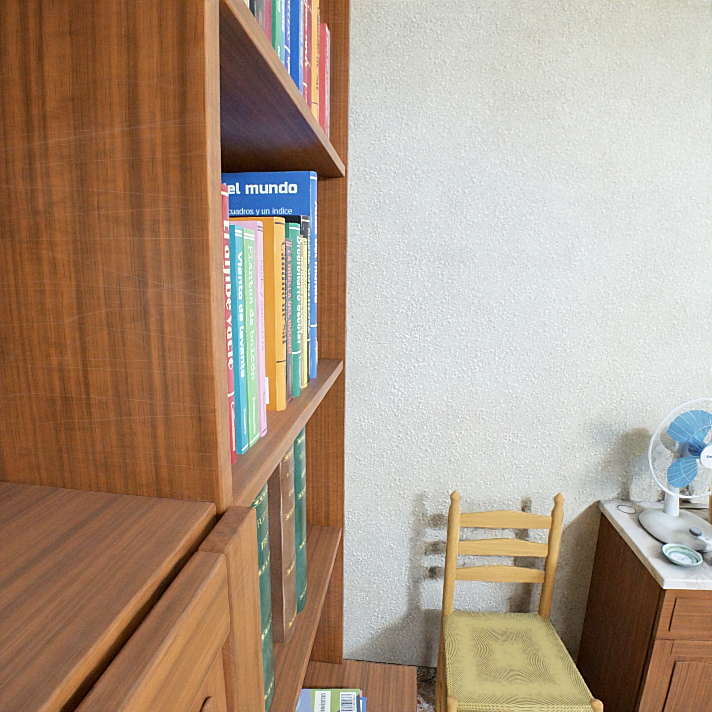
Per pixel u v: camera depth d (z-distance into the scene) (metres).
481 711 1.159
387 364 1.514
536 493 1.536
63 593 0.194
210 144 0.244
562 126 1.323
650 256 1.359
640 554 1.217
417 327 1.481
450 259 1.430
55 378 0.278
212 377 0.266
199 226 0.251
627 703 1.240
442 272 1.440
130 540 0.237
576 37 1.273
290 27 0.534
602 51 1.272
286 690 0.535
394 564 1.645
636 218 1.344
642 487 1.490
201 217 0.250
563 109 1.314
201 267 0.255
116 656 0.167
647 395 1.435
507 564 1.595
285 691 0.533
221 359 0.272
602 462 1.490
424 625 1.678
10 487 0.289
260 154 0.632
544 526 1.435
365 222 1.440
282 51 0.460
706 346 1.386
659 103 1.279
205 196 0.247
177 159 0.245
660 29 1.241
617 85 1.284
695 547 1.195
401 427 1.548
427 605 1.661
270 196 0.650
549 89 1.308
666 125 1.287
